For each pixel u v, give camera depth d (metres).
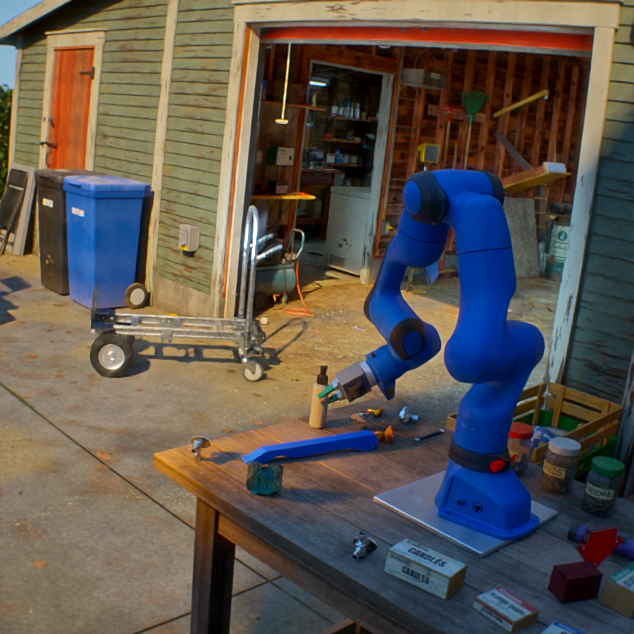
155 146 5.927
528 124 9.428
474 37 4.098
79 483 3.222
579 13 3.456
